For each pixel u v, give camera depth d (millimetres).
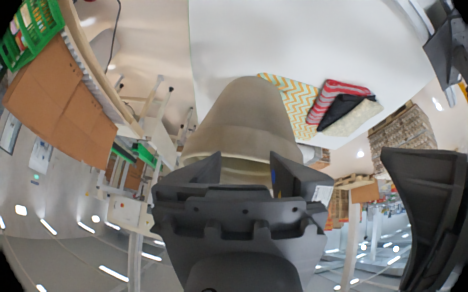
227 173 427
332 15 171
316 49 244
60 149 637
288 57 277
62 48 302
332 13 168
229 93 303
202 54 296
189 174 88
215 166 128
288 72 313
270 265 50
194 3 189
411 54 151
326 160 1855
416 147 914
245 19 216
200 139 234
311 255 57
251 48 272
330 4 154
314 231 54
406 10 70
